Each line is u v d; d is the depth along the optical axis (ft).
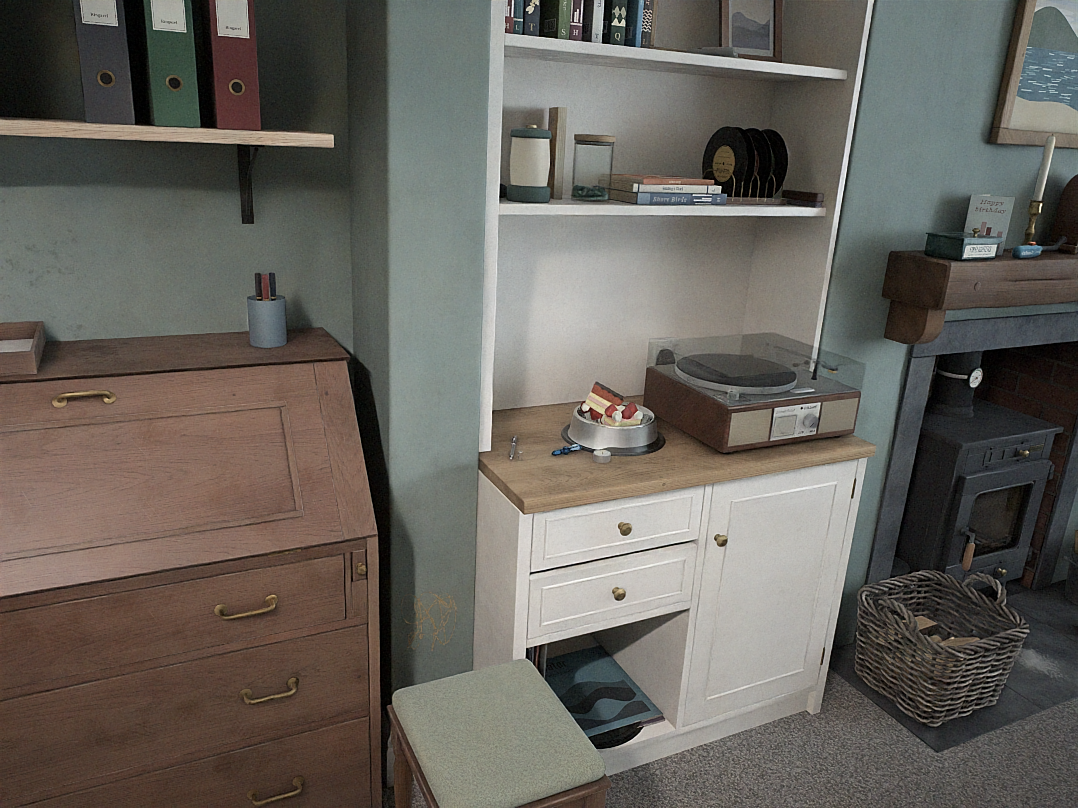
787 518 6.524
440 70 4.978
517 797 4.392
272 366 5.158
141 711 4.743
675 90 6.786
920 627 8.001
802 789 6.599
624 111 6.642
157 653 4.680
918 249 7.239
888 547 8.281
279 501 4.872
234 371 5.056
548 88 6.304
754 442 6.265
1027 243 7.110
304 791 5.406
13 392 4.550
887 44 6.403
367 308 5.775
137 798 4.898
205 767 5.034
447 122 5.092
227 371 5.040
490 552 5.918
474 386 5.730
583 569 5.760
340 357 5.316
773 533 6.506
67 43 4.931
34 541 4.327
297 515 4.869
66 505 4.445
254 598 4.837
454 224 5.311
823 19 6.633
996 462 8.487
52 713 4.521
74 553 4.376
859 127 6.532
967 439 8.226
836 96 6.588
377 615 5.249
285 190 5.720
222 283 5.724
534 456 6.023
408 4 4.785
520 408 7.038
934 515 8.509
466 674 5.283
